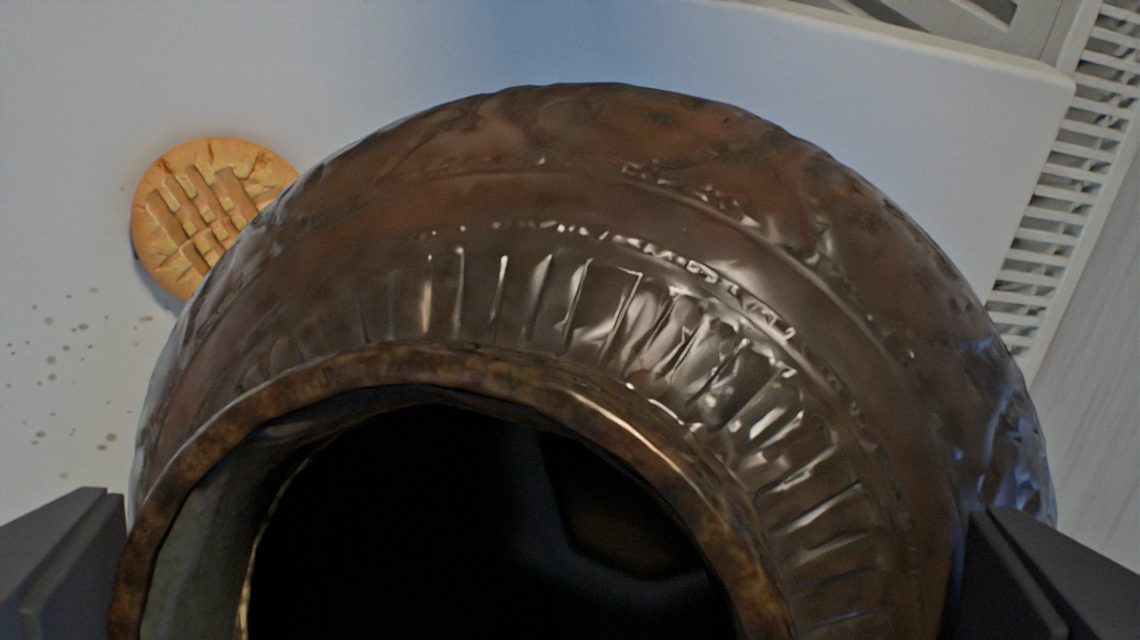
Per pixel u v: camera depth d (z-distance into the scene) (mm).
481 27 484
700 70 522
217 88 460
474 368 147
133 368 497
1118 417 742
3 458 494
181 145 459
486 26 484
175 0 441
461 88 492
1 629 134
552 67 500
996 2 711
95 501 164
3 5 422
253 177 466
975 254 614
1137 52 693
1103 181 707
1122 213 749
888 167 574
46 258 466
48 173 453
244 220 472
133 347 493
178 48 449
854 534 171
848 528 170
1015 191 605
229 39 454
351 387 150
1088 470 757
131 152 460
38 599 141
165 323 493
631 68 512
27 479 502
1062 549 158
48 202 457
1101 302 758
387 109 486
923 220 594
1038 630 145
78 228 465
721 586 147
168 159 457
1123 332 743
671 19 508
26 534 153
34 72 435
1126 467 734
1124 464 736
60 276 471
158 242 465
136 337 492
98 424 502
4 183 449
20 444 494
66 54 437
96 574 158
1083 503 758
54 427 496
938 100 567
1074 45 658
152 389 205
